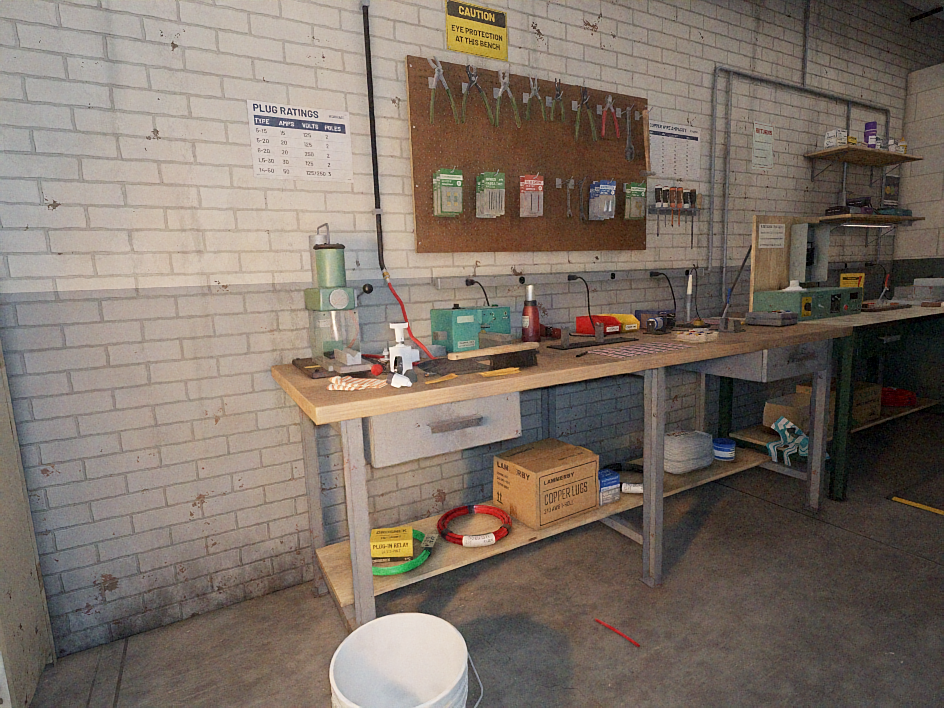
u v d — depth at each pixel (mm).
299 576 2025
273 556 1967
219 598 1889
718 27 2818
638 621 1733
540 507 1968
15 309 1520
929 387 3933
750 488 2739
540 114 2291
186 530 1810
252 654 1652
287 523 1979
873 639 1605
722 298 3066
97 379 1636
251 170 1783
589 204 2467
